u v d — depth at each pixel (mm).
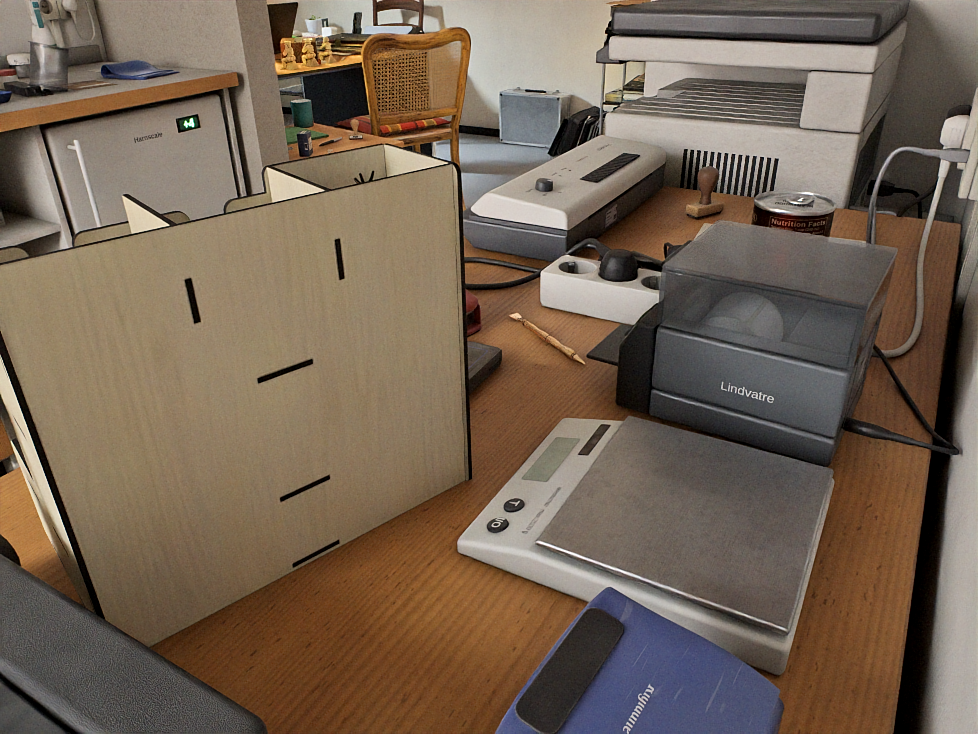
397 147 485
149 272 353
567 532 455
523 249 934
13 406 361
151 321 362
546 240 912
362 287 435
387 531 509
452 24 5301
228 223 369
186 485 406
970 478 461
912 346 726
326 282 418
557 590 453
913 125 1426
